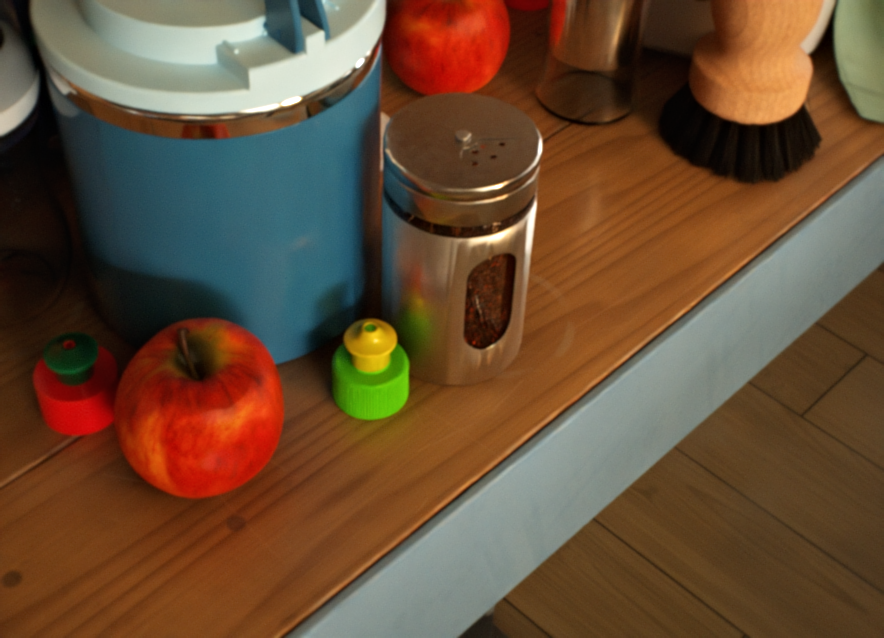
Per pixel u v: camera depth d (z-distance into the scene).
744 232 0.670
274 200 0.531
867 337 2.108
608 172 0.700
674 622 1.736
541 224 0.669
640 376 0.613
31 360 0.595
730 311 0.655
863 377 2.048
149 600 0.511
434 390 0.590
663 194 0.688
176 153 0.507
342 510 0.543
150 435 0.506
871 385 2.037
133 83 0.490
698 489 1.888
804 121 0.711
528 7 0.803
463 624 0.613
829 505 1.875
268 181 0.523
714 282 0.644
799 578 1.789
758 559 1.808
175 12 0.496
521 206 0.534
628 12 0.682
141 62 0.499
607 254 0.655
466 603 0.603
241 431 0.512
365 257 0.598
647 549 1.814
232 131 0.502
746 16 0.651
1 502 0.541
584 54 0.697
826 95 0.753
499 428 0.576
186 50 0.496
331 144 0.531
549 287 0.638
